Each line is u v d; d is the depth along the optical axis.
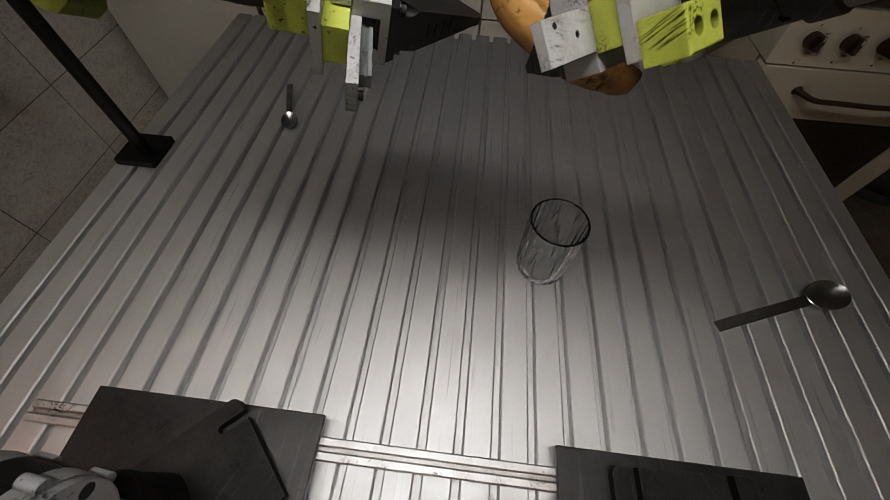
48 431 0.379
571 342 0.440
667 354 0.435
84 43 0.982
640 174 0.591
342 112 0.650
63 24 0.928
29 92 0.870
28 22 0.411
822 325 0.461
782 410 0.406
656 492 0.331
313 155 0.593
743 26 0.174
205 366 0.412
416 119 0.646
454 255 0.500
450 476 0.346
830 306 0.468
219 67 0.710
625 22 0.163
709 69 0.770
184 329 0.434
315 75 0.706
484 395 0.405
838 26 0.759
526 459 0.373
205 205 0.532
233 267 0.480
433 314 0.453
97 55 1.020
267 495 0.321
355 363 0.419
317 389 0.403
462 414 0.405
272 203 0.553
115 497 0.226
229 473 0.329
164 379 0.404
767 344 0.446
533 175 0.583
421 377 0.413
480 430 0.386
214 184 0.554
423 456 0.354
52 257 0.480
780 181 0.592
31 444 0.367
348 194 0.552
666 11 0.151
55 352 0.416
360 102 0.685
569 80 0.199
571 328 0.449
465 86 0.705
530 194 0.571
